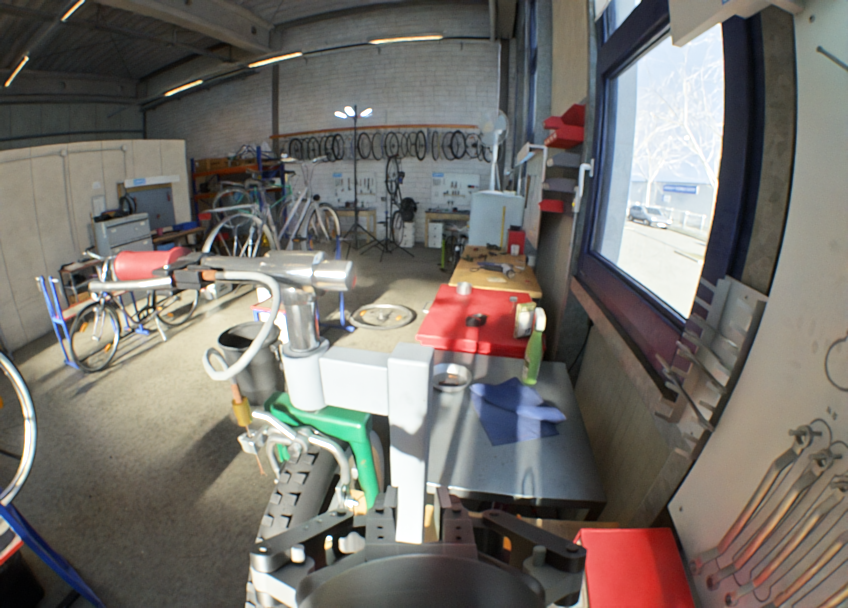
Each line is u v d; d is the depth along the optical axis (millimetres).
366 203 8186
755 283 327
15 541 469
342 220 8484
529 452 821
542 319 1040
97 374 2346
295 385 257
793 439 208
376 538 113
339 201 8272
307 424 282
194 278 214
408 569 64
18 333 2525
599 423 1193
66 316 2199
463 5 5790
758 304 291
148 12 3171
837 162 149
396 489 185
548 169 2830
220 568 1114
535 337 1075
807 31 128
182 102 7840
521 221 3359
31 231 2569
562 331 1510
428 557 69
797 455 180
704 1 186
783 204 262
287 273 222
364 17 6257
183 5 3724
